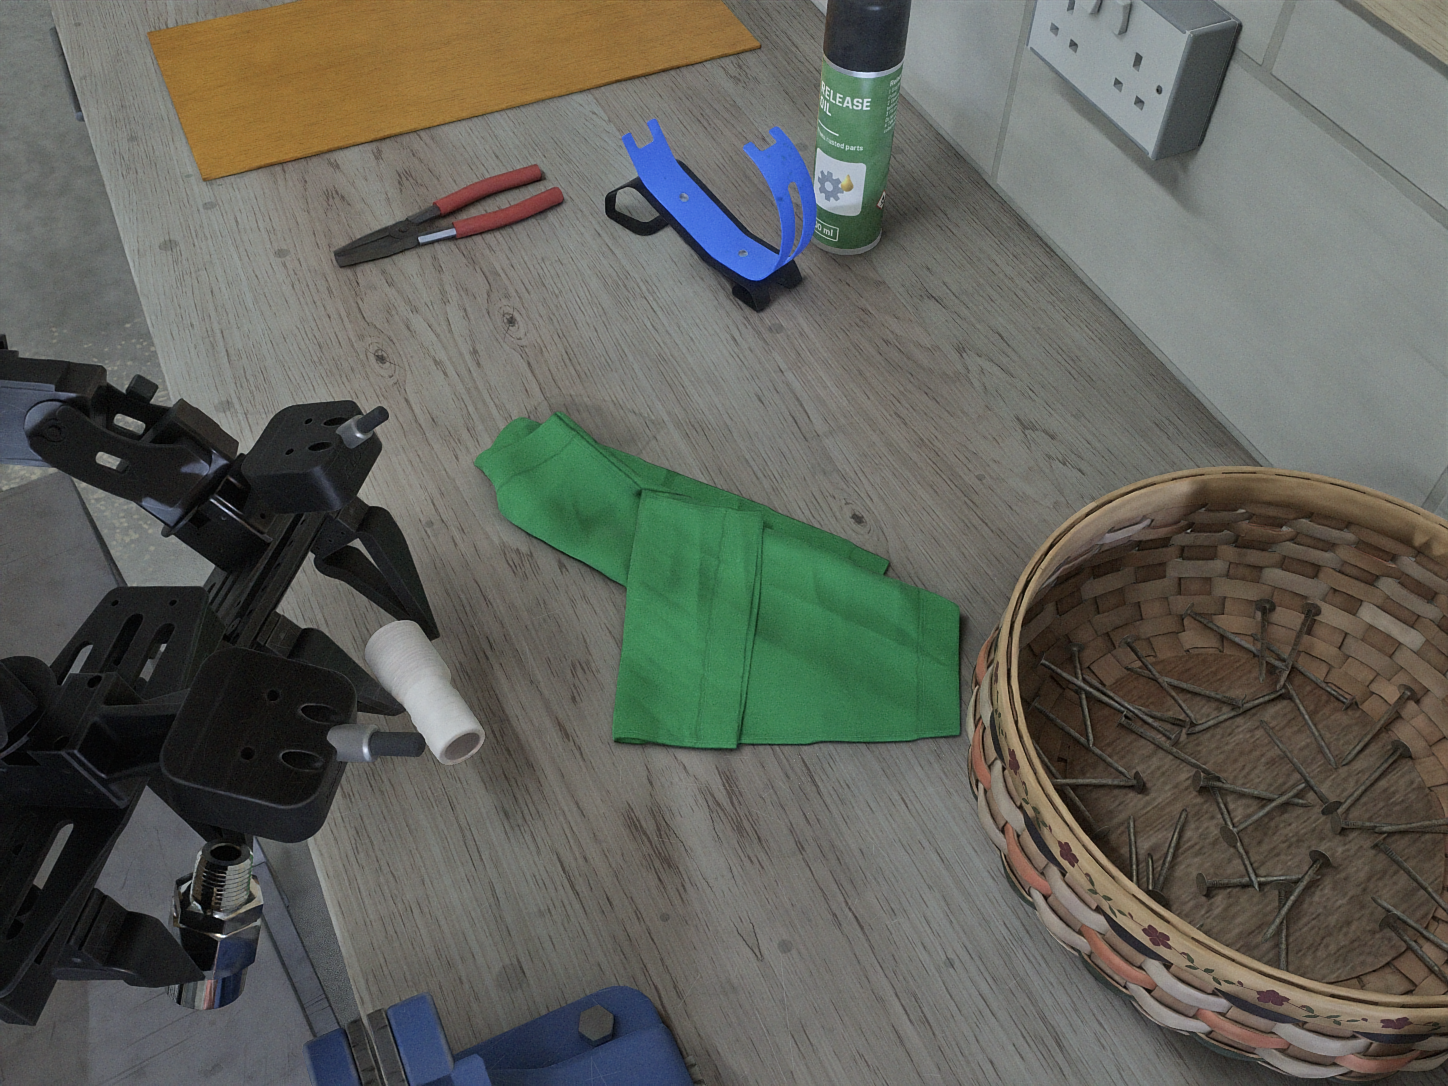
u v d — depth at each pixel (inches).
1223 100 33.31
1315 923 27.07
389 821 29.03
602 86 46.85
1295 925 27.03
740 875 28.40
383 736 15.73
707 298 39.95
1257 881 27.28
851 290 40.31
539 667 31.60
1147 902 23.03
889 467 35.82
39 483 42.45
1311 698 30.45
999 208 42.96
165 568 77.98
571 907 27.88
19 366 24.24
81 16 49.03
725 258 39.93
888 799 29.60
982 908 28.05
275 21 48.80
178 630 18.74
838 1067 25.94
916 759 30.25
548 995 26.71
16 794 17.09
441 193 42.87
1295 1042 23.17
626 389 37.48
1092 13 33.98
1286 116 31.65
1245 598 31.75
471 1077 20.88
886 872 28.51
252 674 16.10
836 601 32.52
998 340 39.05
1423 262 29.45
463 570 33.36
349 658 26.58
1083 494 35.36
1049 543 27.99
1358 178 30.32
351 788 29.51
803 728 30.49
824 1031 26.37
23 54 111.25
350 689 16.25
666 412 36.94
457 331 38.83
